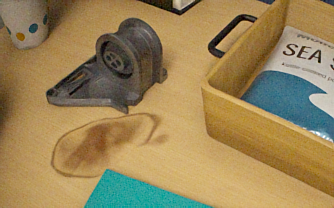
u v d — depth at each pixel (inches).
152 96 15.45
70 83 15.17
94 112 14.66
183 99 15.51
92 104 14.69
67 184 12.67
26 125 13.95
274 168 13.99
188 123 14.80
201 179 13.39
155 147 13.98
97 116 14.56
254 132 12.68
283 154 12.85
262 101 13.85
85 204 11.93
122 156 13.60
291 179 13.79
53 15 18.47
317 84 14.13
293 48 15.69
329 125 13.30
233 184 13.41
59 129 14.00
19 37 15.83
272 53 16.09
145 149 13.88
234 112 12.34
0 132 13.62
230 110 12.36
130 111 14.86
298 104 13.70
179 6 18.95
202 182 13.33
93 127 14.20
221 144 14.37
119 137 14.04
